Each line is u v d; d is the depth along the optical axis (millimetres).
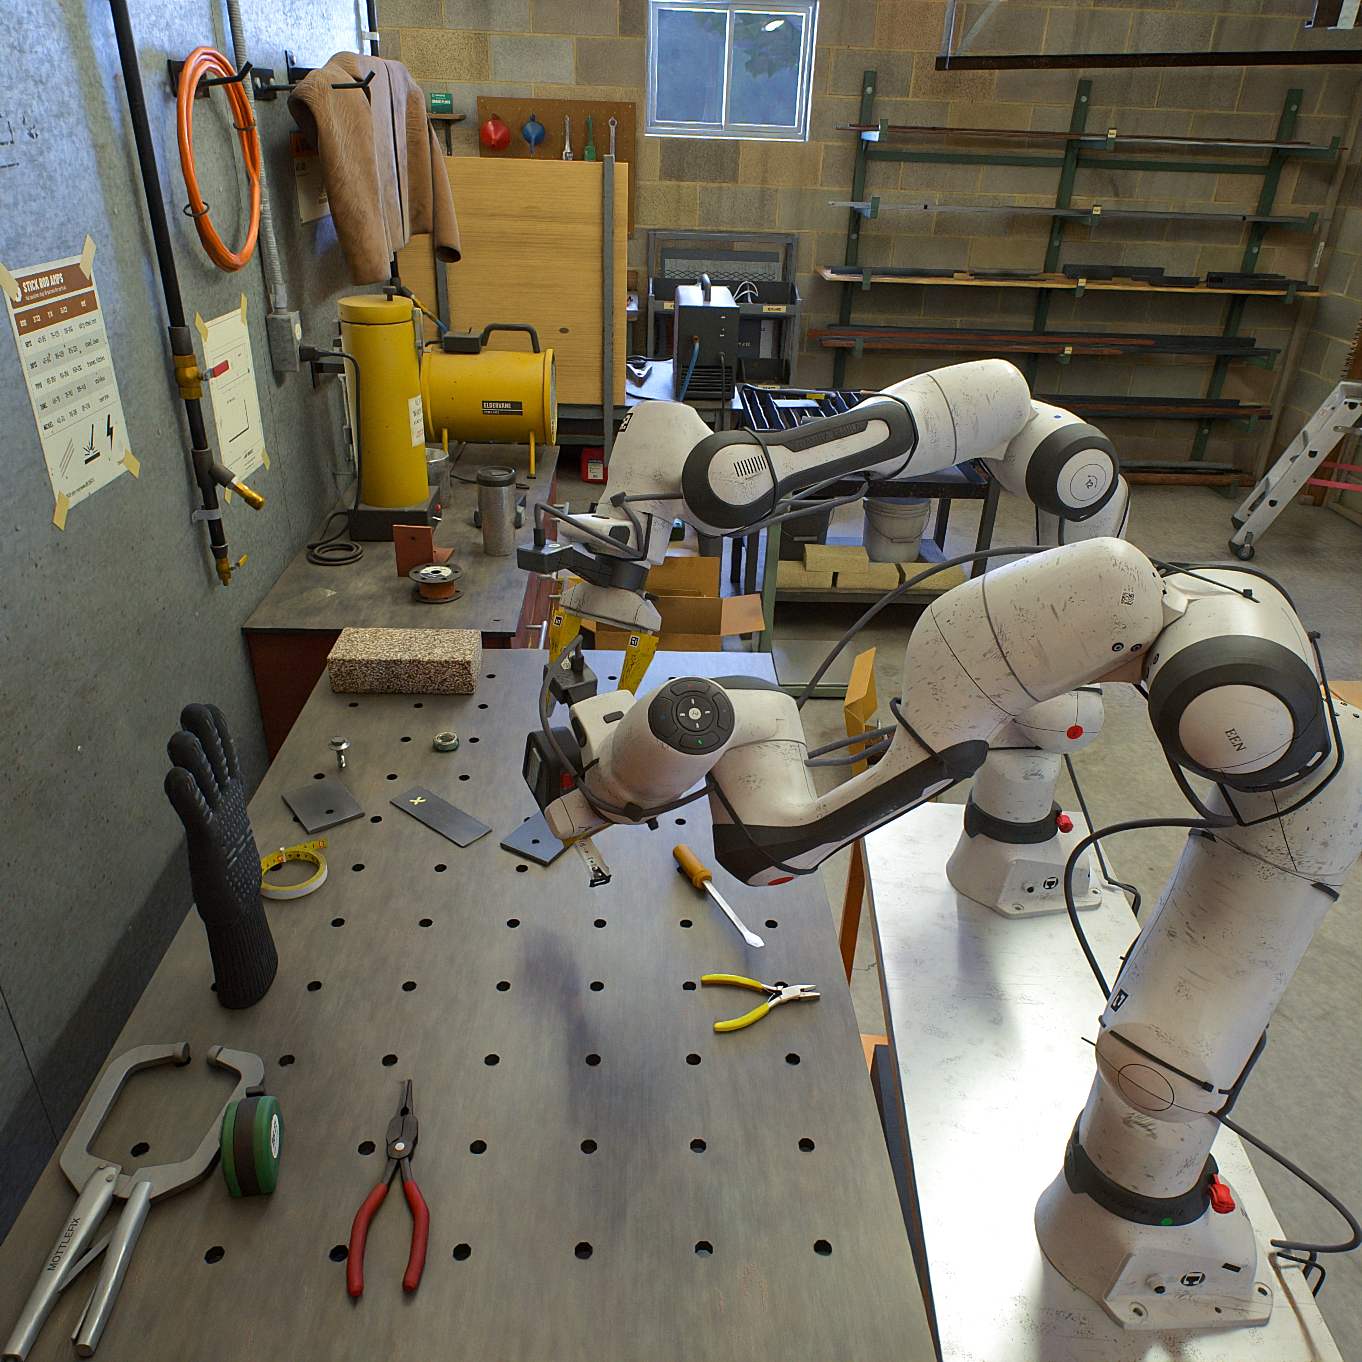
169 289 1544
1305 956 2557
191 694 1697
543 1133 992
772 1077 1059
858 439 1115
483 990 1149
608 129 5151
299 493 2227
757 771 913
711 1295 862
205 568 1745
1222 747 700
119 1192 909
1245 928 813
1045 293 5564
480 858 1348
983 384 1172
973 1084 1252
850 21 4995
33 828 1253
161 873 1597
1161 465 5963
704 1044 1093
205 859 1016
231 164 1832
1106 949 1465
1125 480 1274
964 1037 1316
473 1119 1003
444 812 1426
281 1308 841
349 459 2570
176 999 1122
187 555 1674
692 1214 925
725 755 928
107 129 1404
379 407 2162
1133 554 764
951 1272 1047
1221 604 748
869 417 1117
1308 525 5356
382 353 2114
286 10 2103
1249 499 5160
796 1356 823
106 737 1424
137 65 1417
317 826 1384
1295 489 4705
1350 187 5419
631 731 889
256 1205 918
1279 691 679
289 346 2032
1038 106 5193
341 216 2044
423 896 1280
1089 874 1538
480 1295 856
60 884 1315
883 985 1408
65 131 1302
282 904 1259
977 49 5069
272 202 2039
